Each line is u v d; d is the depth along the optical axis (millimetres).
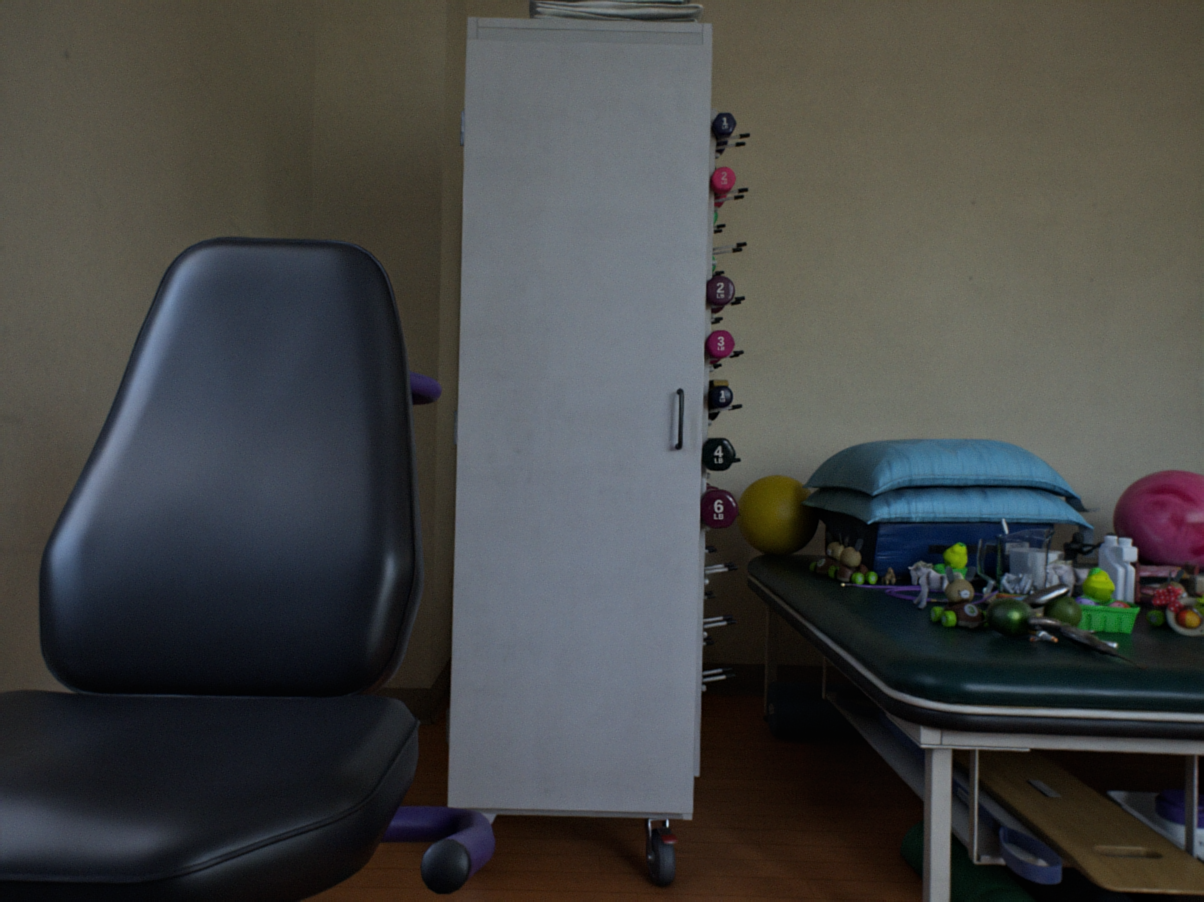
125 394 921
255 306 952
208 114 2008
